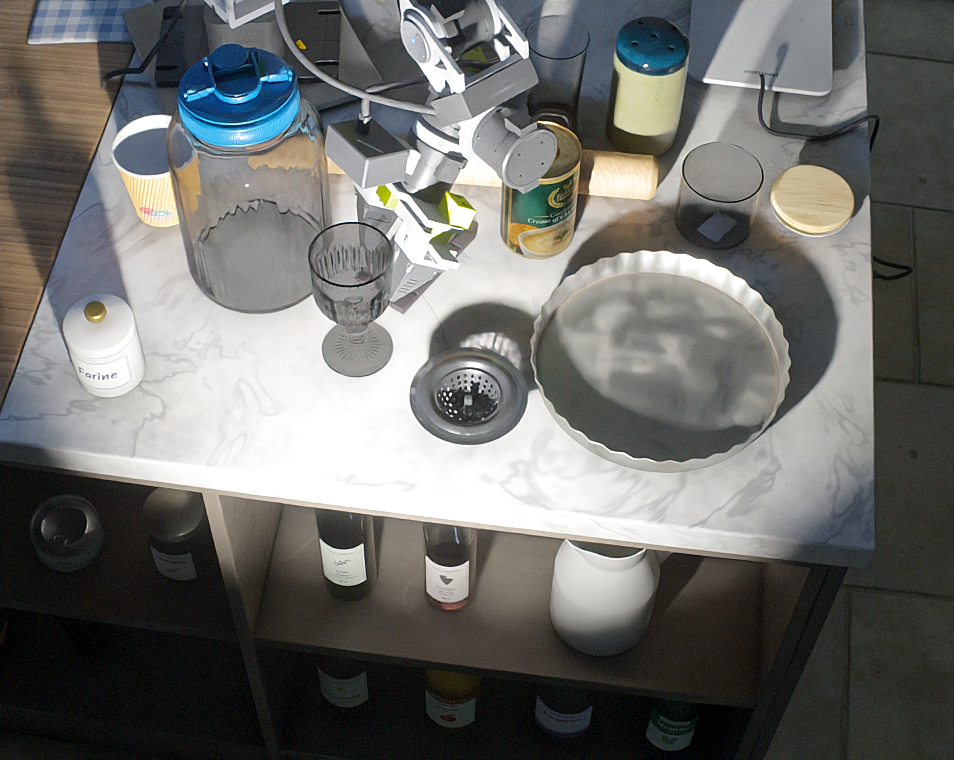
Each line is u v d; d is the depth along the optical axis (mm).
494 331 1625
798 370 1600
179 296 1648
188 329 1623
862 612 2453
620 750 2163
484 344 1615
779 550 1503
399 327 1627
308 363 1600
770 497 1514
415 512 1538
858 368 1602
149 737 2247
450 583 1827
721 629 1885
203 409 1567
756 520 1499
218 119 1436
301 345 1613
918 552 2515
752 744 1926
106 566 1927
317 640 1873
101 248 1684
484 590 1914
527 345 1615
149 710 2190
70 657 2235
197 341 1615
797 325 1632
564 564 1783
